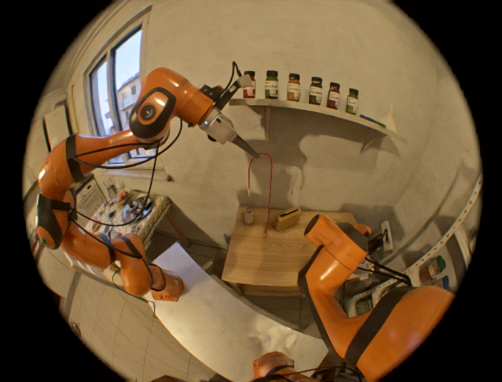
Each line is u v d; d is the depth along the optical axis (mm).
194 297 470
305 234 300
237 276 505
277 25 261
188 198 919
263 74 421
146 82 157
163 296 415
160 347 341
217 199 884
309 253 588
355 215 844
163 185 874
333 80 381
